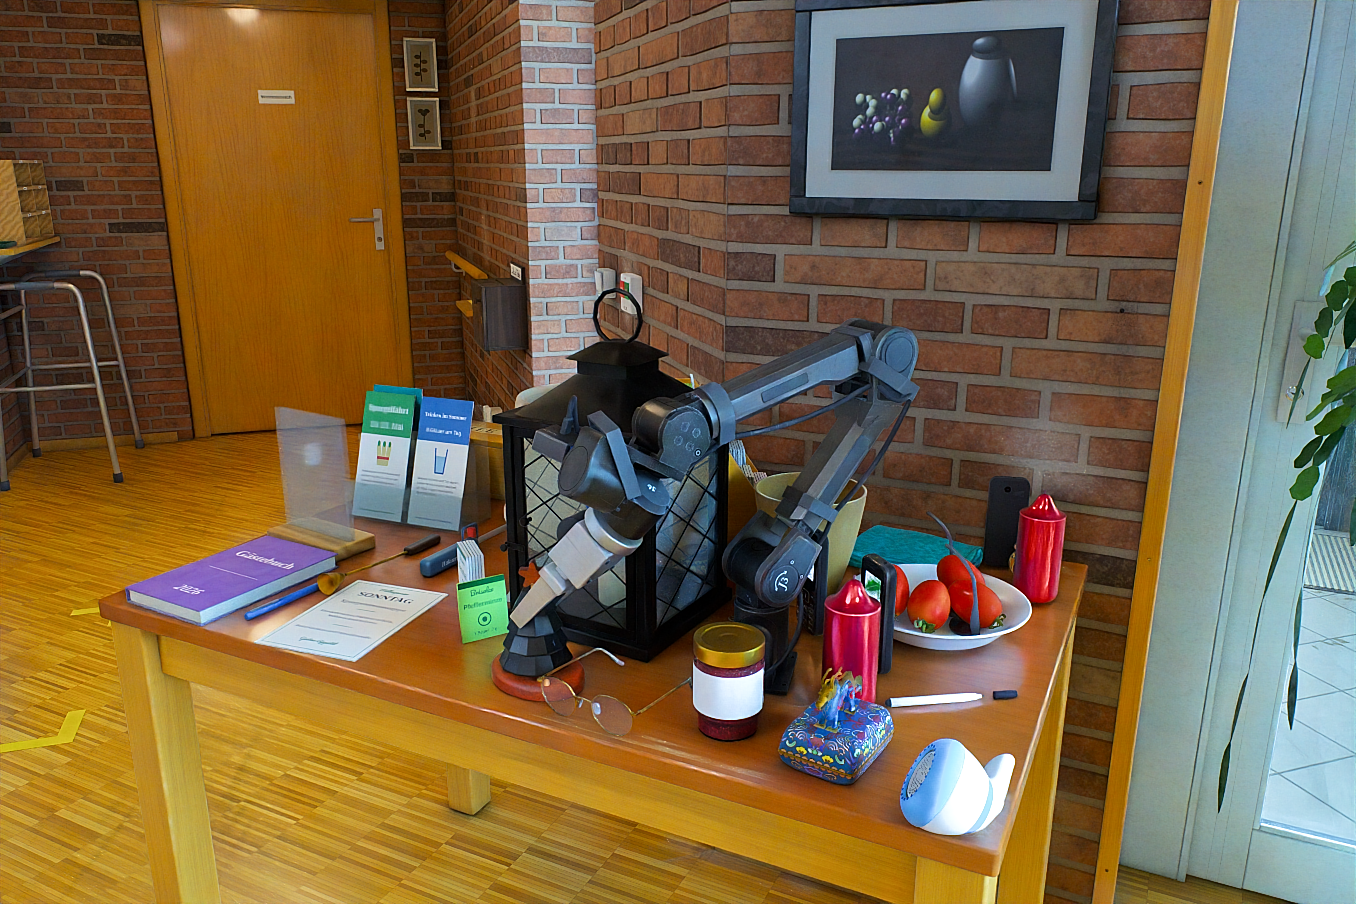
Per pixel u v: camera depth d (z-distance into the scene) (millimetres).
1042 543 1368
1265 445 1746
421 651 1262
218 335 5078
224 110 4833
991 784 909
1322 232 1636
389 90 5017
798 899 1930
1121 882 1977
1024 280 1543
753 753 1045
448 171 5154
